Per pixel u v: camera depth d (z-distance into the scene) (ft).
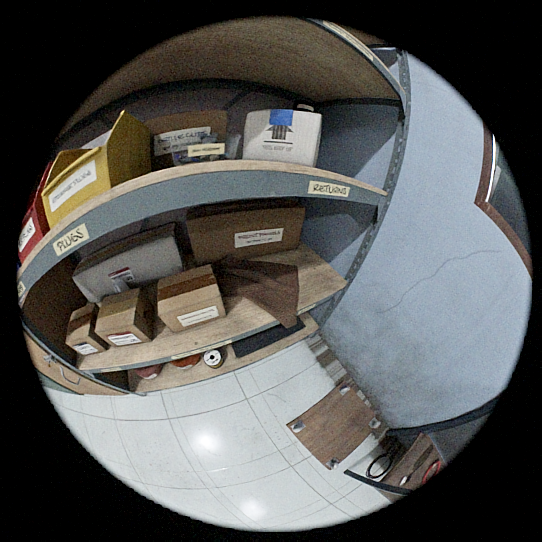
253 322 1.398
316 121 0.583
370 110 0.761
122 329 0.766
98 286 1.006
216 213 1.519
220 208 1.652
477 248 0.415
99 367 0.565
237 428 1.545
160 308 0.979
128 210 0.335
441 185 0.598
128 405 1.115
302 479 0.723
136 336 0.892
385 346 1.625
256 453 1.196
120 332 0.769
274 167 0.529
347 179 0.738
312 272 2.048
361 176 1.388
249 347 2.319
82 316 0.599
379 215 1.191
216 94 0.774
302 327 2.712
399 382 1.341
